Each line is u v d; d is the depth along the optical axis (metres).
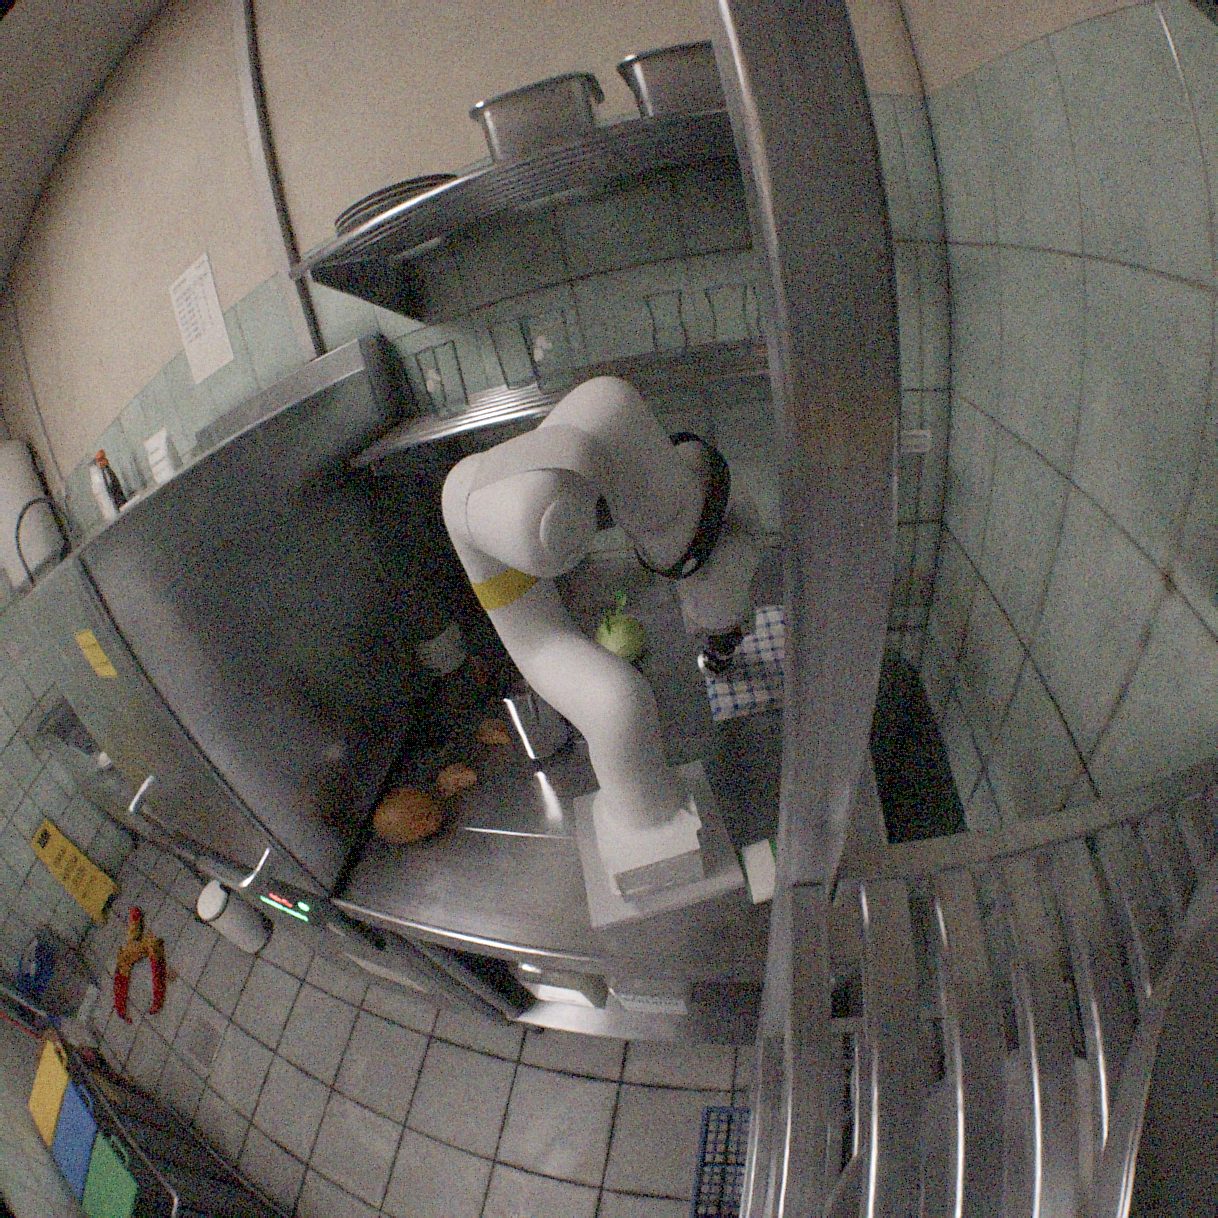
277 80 0.511
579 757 0.790
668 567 0.464
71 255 0.676
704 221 0.663
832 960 0.448
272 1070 0.999
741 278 0.706
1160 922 0.096
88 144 0.456
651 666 0.922
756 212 0.074
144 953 1.275
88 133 0.430
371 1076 1.028
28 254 0.622
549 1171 0.802
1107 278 0.259
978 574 0.718
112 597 0.357
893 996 0.135
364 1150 0.824
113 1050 0.853
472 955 0.980
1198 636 0.221
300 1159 0.755
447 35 0.494
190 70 0.433
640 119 0.398
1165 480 0.251
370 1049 1.102
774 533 0.954
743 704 0.789
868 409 0.084
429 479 1.011
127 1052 0.876
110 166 0.535
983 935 0.138
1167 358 0.211
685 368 0.621
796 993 0.148
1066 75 0.161
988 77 0.281
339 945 0.897
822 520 0.099
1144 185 0.150
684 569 0.467
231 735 0.513
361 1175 0.754
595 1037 1.105
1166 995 0.055
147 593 0.405
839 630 0.113
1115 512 0.340
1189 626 0.234
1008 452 0.563
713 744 0.751
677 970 0.493
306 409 0.666
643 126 0.402
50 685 1.476
